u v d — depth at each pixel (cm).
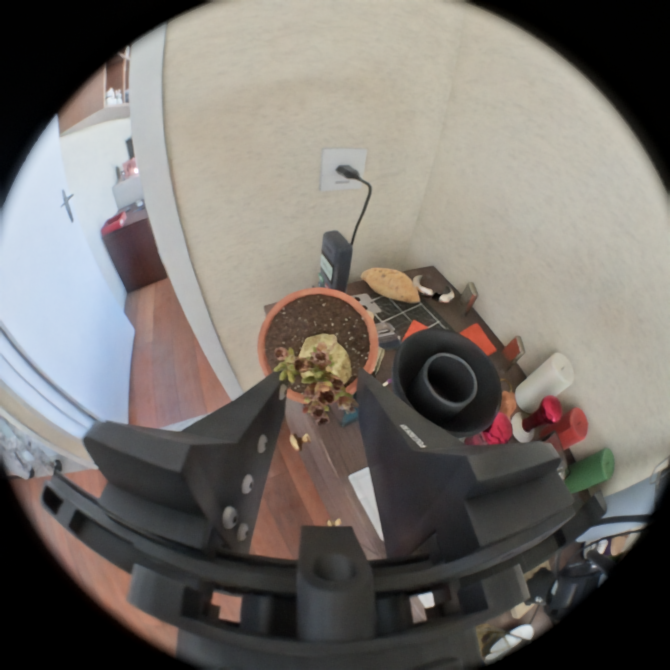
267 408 7.9
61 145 36.2
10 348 25.7
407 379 32.6
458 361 28.8
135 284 147.8
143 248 132.9
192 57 13.4
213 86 19.3
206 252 41.5
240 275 49.3
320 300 14.5
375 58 22.8
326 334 14.9
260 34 14.3
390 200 50.3
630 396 19.2
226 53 15.3
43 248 40.7
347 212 48.8
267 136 30.1
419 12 13.1
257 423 7.0
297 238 48.8
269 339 14.5
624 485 17.0
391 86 28.3
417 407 28.7
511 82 18.5
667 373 11.6
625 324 19.6
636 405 17.8
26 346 33.0
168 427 100.6
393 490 6.8
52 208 40.9
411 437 6.5
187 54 12.5
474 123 31.1
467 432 22.6
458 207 45.0
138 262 137.6
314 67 22.4
